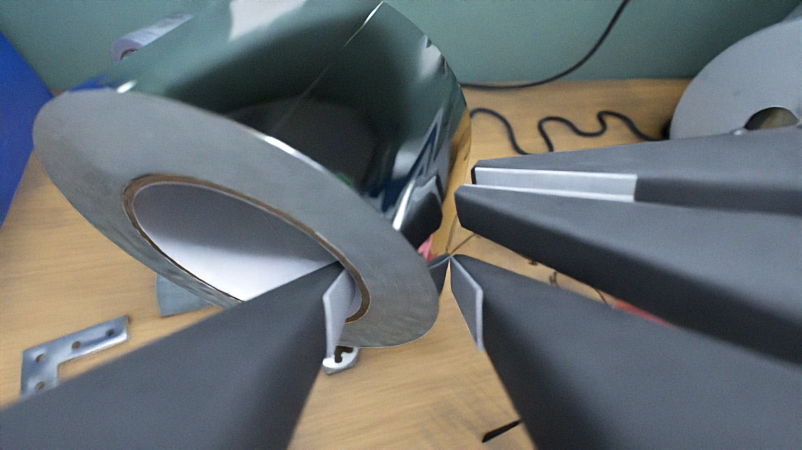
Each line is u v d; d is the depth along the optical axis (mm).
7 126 305
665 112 543
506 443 248
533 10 450
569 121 479
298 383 55
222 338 51
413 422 247
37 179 313
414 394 257
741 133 80
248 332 53
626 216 68
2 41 314
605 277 69
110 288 268
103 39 359
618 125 503
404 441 239
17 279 262
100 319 255
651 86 585
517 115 480
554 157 93
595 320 52
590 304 59
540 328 51
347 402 248
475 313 77
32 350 234
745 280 52
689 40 561
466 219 96
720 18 538
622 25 504
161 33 281
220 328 55
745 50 327
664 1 487
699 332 60
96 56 371
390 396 254
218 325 57
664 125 521
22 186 307
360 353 268
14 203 296
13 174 303
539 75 546
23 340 240
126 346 247
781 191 67
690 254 58
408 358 271
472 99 486
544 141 455
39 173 317
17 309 250
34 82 346
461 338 287
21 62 333
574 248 71
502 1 429
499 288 72
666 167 78
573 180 87
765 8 543
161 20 296
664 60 585
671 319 63
